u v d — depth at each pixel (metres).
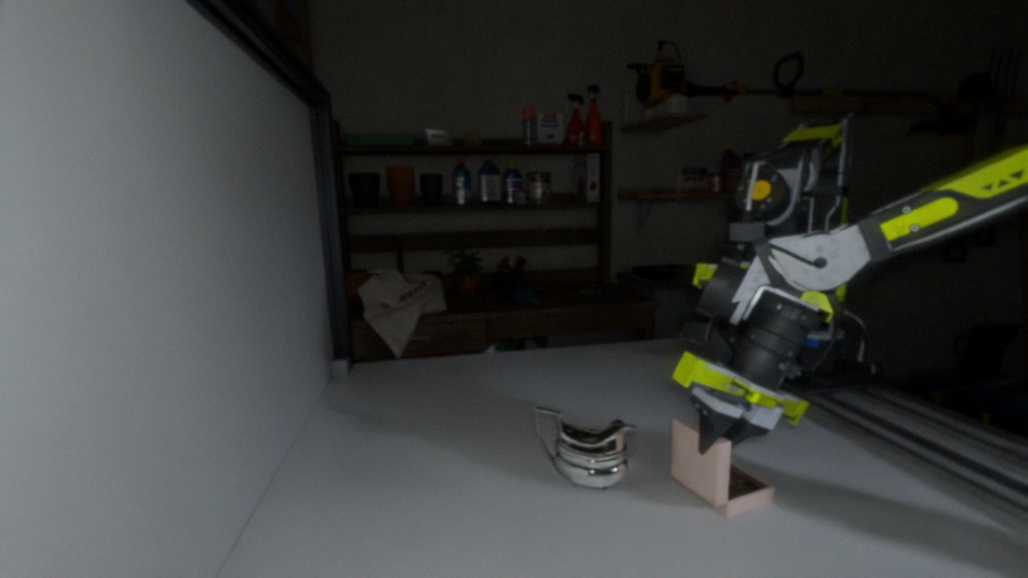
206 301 0.505
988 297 2.896
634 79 2.288
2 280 0.266
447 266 2.102
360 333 1.704
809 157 0.612
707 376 0.510
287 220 0.813
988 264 2.853
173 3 0.471
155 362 0.406
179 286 0.452
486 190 2.105
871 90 2.521
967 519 0.550
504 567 0.495
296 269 0.850
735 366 0.532
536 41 2.179
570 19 2.189
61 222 0.311
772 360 0.506
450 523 0.566
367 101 2.096
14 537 0.264
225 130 0.578
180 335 0.449
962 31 2.557
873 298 2.748
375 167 2.148
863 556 0.497
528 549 0.520
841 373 0.875
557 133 2.174
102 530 0.332
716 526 0.549
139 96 0.405
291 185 0.849
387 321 1.664
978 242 2.662
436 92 2.140
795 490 0.613
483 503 0.603
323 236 1.063
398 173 2.011
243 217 0.619
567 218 2.346
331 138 1.033
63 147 0.317
